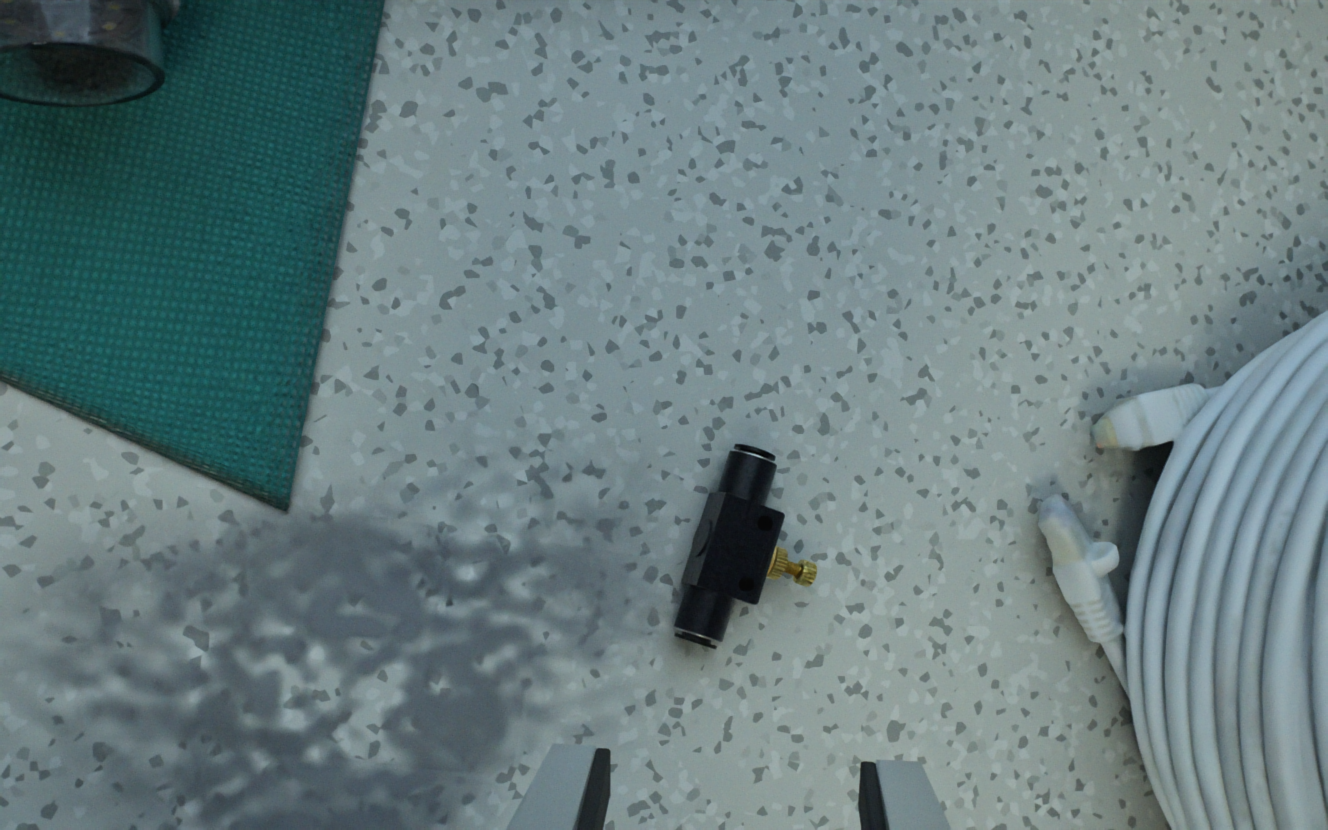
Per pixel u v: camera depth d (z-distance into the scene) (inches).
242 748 9.05
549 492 9.82
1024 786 10.91
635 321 10.11
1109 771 11.17
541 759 9.68
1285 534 9.60
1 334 8.68
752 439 10.35
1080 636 11.16
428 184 9.68
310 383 9.23
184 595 8.97
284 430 9.17
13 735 8.62
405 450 9.51
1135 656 10.66
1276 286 12.03
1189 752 10.11
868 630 10.56
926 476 10.80
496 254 9.80
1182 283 11.71
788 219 10.56
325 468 9.33
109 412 8.86
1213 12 12.00
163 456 9.00
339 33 9.43
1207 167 11.87
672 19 10.35
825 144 10.70
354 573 9.32
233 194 9.13
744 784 10.15
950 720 10.73
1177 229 11.73
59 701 8.71
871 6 10.91
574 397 9.92
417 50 9.71
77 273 8.82
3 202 8.71
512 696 9.64
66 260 8.80
